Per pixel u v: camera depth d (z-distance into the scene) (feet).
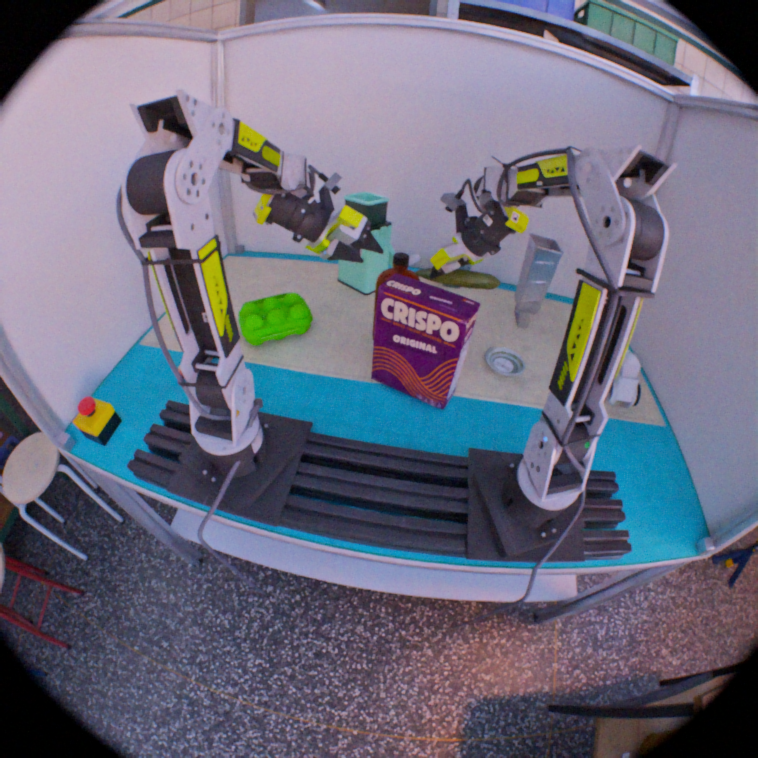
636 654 2.593
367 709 2.415
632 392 2.072
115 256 1.976
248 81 2.369
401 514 1.615
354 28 1.982
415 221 3.240
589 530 1.425
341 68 2.268
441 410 2.148
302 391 2.181
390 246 3.035
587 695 2.331
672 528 1.501
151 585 3.070
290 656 2.794
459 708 2.424
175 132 0.794
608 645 2.779
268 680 2.543
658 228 0.747
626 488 1.740
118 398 1.971
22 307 1.245
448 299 1.781
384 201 2.631
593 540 1.399
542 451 1.244
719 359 1.661
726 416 1.531
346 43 2.092
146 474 1.476
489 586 2.890
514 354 2.511
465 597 2.811
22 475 2.306
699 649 2.345
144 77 1.531
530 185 1.204
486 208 1.632
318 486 1.565
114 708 1.745
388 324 1.957
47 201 1.226
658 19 2.120
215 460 1.376
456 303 1.760
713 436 1.629
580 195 1.140
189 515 3.168
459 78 2.212
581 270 0.973
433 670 2.779
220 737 1.906
